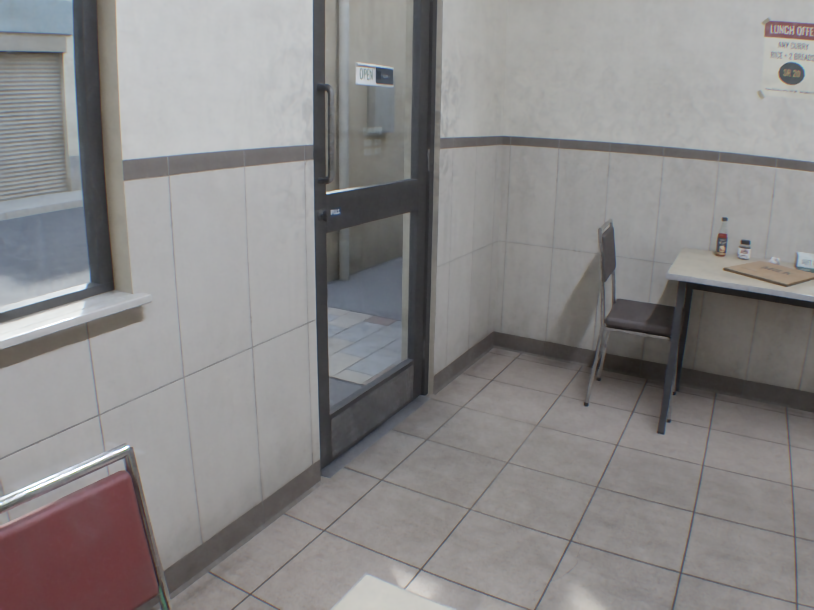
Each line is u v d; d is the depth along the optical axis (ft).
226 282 6.274
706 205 10.510
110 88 4.864
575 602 6.172
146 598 3.202
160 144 5.286
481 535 7.281
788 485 8.073
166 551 6.019
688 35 9.978
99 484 3.013
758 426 9.800
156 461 5.774
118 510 3.076
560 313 12.400
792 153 9.560
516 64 11.674
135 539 3.155
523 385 11.455
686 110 10.309
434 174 10.054
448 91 9.868
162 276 5.544
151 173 5.255
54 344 4.669
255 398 6.926
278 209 6.797
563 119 11.474
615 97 10.888
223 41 5.700
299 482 7.894
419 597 2.770
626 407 10.570
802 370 10.224
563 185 11.776
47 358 4.629
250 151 6.277
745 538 7.026
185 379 5.971
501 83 11.731
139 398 5.502
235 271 6.364
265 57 6.228
